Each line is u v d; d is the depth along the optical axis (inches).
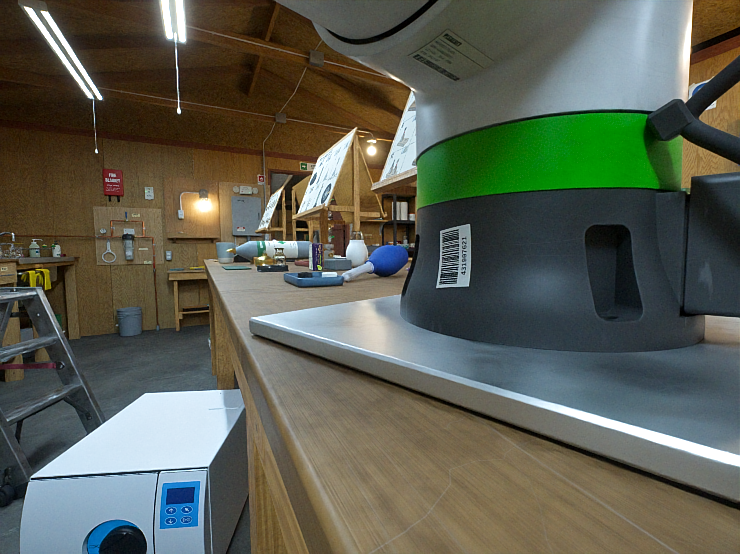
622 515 2.55
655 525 2.45
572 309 5.23
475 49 5.15
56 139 141.87
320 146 196.65
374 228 211.69
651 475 2.99
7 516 47.17
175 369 105.93
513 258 5.72
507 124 5.73
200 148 165.99
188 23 83.40
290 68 153.02
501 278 5.75
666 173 5.61
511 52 5.38
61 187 143.48
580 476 2.99
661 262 5.51
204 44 125.63
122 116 154.23
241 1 108.73
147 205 157.57
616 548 2.27
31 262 104.35
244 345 7.41
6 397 86.43
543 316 5.33
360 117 180.92
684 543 2.30
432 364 4.68
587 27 5.18
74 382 64.94
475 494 2.78
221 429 42.86
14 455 50.10
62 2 72.78
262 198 180.01
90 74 129.92
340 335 6.34
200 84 161.46
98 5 75.50
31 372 104.52
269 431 4.61
